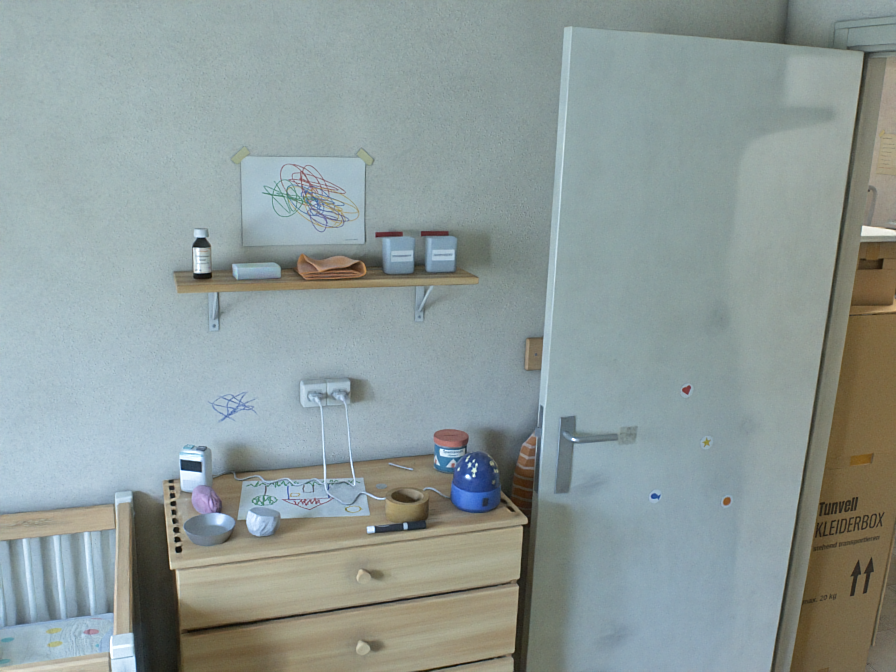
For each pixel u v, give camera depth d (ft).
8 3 5.772
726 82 6.653
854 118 7.096
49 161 6.106
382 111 6.818
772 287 7.267
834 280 7.657
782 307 7.351
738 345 7.310
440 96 6.944
